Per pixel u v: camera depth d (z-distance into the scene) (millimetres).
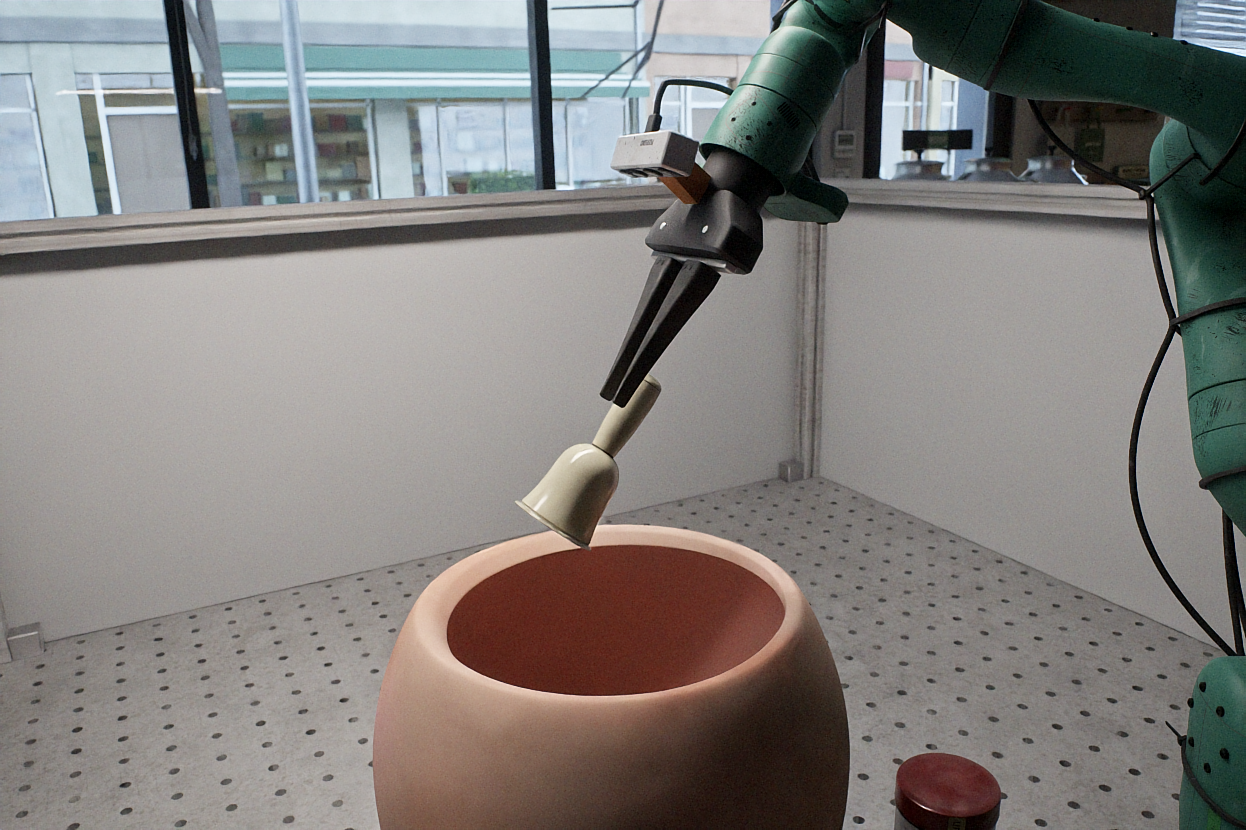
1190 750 615
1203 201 690
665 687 985
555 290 1609
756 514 1755
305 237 1393
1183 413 1236
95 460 1324
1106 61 652
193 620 1404
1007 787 989
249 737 1114
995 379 1508
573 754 607
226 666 1273
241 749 1091
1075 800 964
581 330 1650
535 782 609
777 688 657
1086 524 1397
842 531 1666
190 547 1415
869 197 1640
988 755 1043
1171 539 1279
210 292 1347
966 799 793
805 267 1837
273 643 1333
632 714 612
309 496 1485
